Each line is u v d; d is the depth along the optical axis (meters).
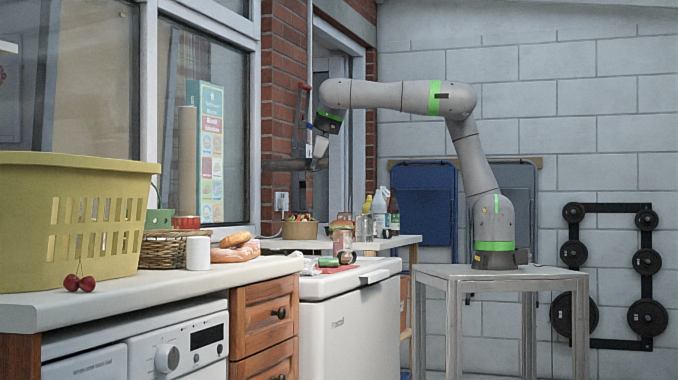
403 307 3.550
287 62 3.513
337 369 2.148
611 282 4.493
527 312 2.802
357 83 2.607
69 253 1.283
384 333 2.632
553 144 4.607
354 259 2.479
